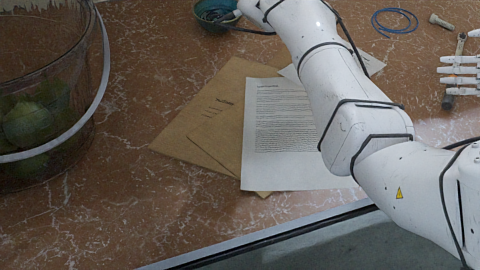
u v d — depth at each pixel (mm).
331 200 1008
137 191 946
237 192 983
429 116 1224
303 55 778
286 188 1004
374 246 1798
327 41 788
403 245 1822
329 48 777
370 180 614
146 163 992
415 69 1339
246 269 1657
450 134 1195
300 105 1156
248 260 1679
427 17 1518
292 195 1000
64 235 864
